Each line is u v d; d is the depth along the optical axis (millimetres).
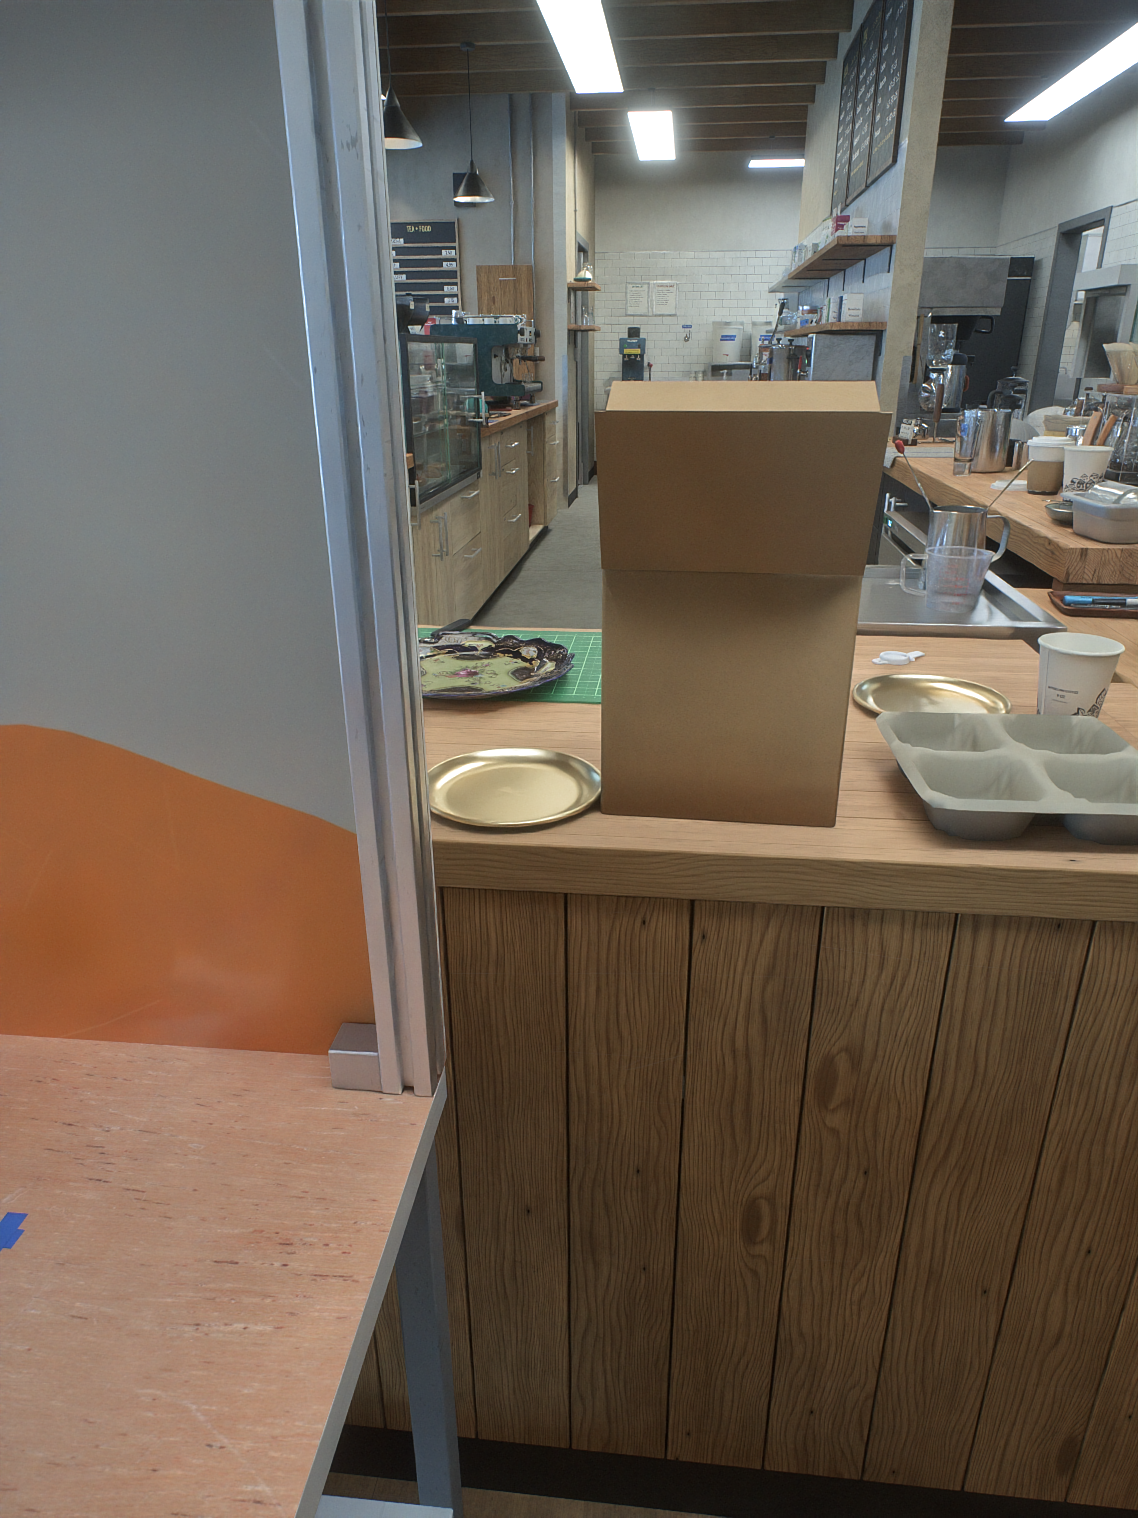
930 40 3919
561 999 863
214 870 732
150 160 552
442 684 1156
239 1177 673
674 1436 1069
